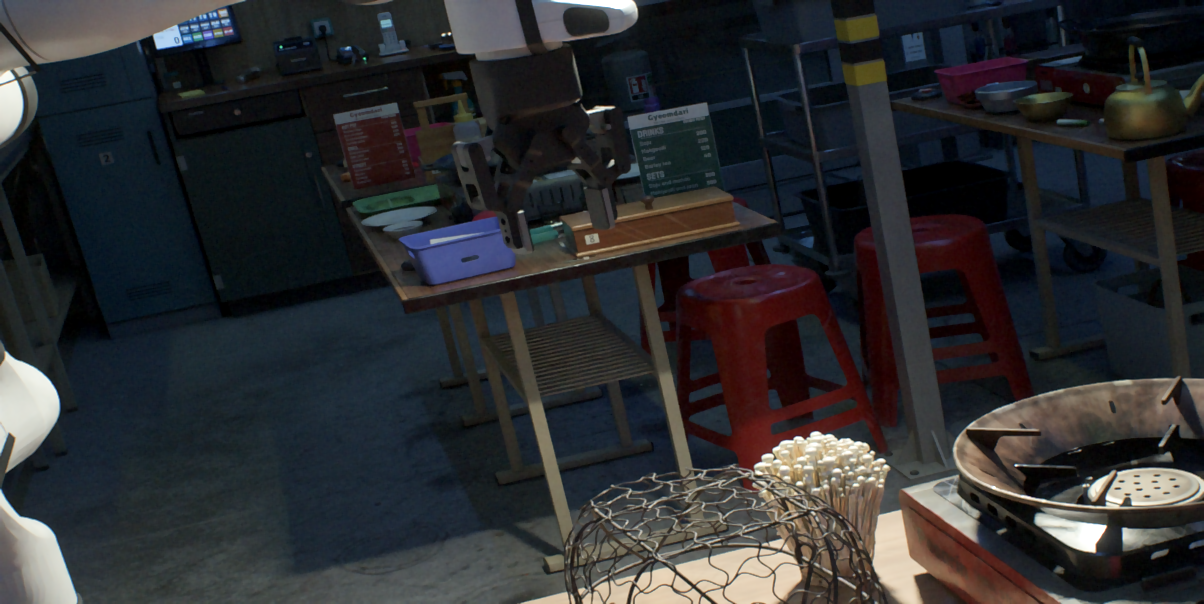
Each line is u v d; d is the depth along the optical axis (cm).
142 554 363.0
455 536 343.5
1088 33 334.9
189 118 552.1
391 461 397.8
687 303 342.7
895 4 429.7
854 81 315.5
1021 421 133.5
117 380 518.7
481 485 371.2
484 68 118.6
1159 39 327.5
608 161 127.3
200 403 476.6
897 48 627.6
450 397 442.2
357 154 386.0
